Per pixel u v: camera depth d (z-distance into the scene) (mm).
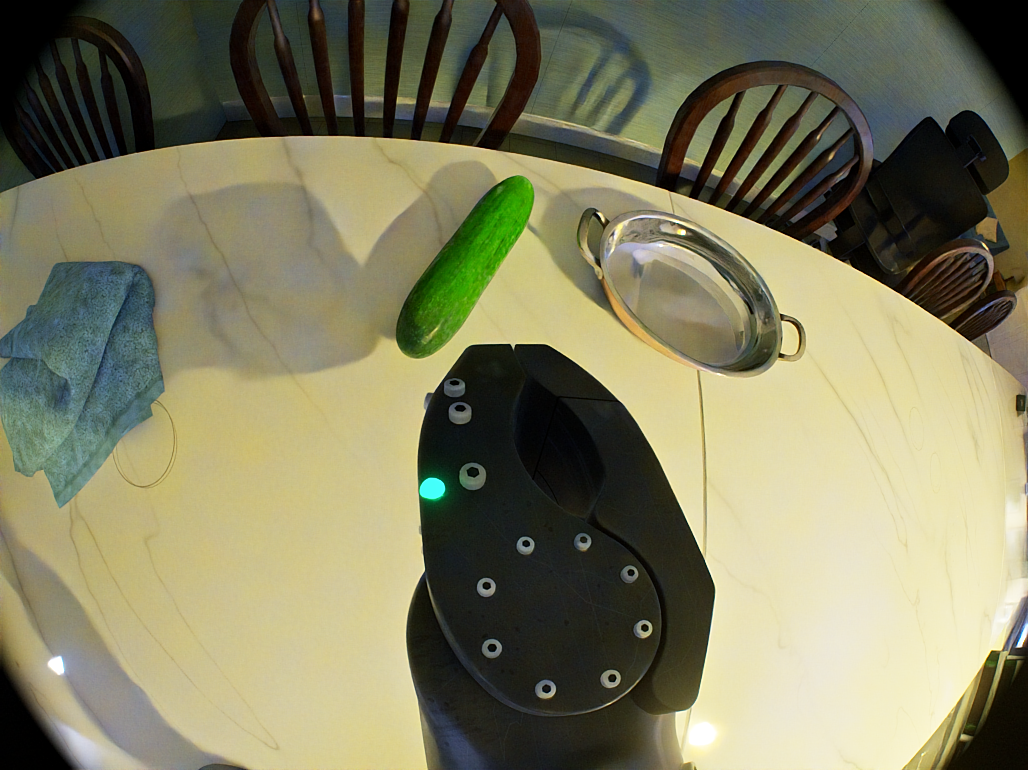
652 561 82
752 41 914
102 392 182
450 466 95
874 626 300
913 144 793
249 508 218
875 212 1089
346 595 219
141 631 172
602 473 101
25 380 150
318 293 261
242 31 340
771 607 277
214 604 195
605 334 301
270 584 209
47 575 151
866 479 339
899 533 339
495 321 284
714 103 486
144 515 196
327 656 205
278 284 256
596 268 280
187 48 792
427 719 65
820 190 616
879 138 1103
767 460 309
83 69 265
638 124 1429
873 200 1071
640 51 1077
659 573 80
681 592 77
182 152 262
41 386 156
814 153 1344
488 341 279
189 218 251
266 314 250
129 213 237
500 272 295
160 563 191
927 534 357
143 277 209
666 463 286
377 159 298
